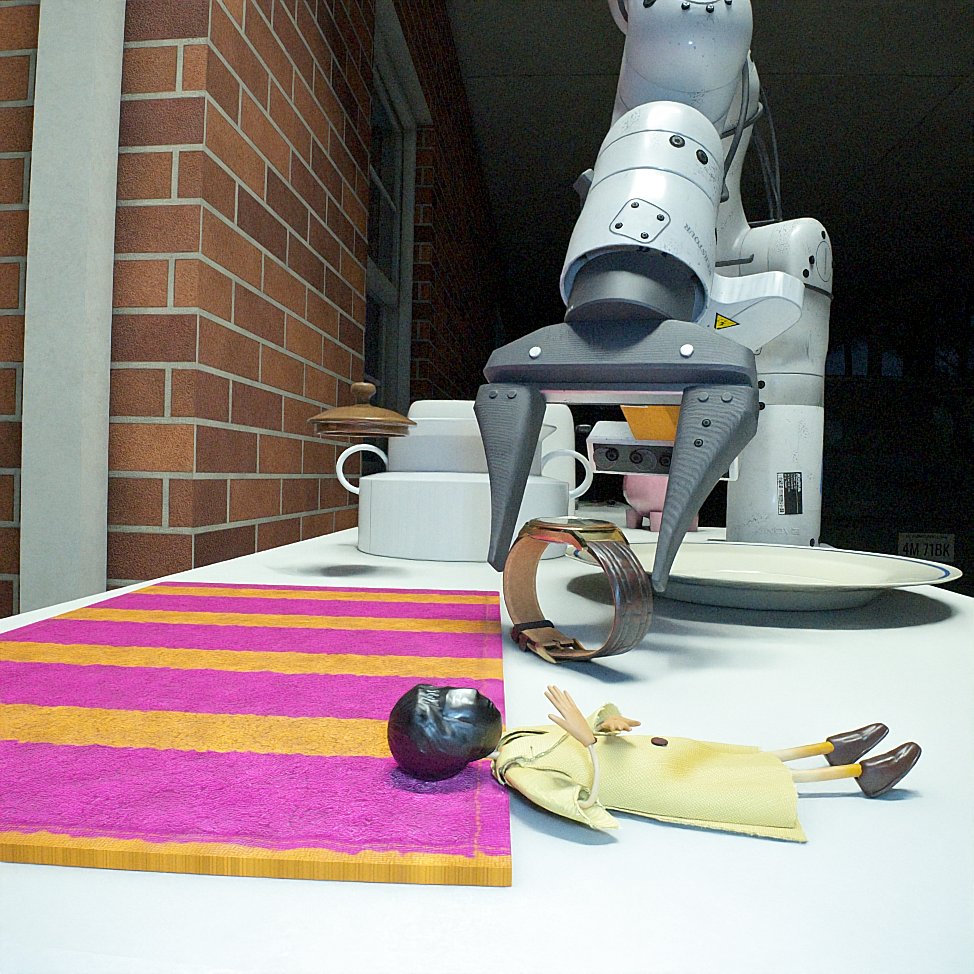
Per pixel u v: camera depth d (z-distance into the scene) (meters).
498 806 0.171
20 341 0.933
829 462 4.099
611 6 0.474
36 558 0.857
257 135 1.074
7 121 0.932
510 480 0.342
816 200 4.637
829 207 4.747
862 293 6.879
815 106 3.455
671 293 0.344
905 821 0.174
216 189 0.950
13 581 0.937
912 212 4.764
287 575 0.570
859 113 3.500
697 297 0.389
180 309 0.913
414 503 0.694
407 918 0.133
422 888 0.143
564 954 0.123
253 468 1.102
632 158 0.370
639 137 0.375
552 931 0.130
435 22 2.567
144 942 0.122
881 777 0.186
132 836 0.151
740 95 0.645
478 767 0.194
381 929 0.129
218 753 0.198
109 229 0.890
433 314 2.708
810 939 0.128
